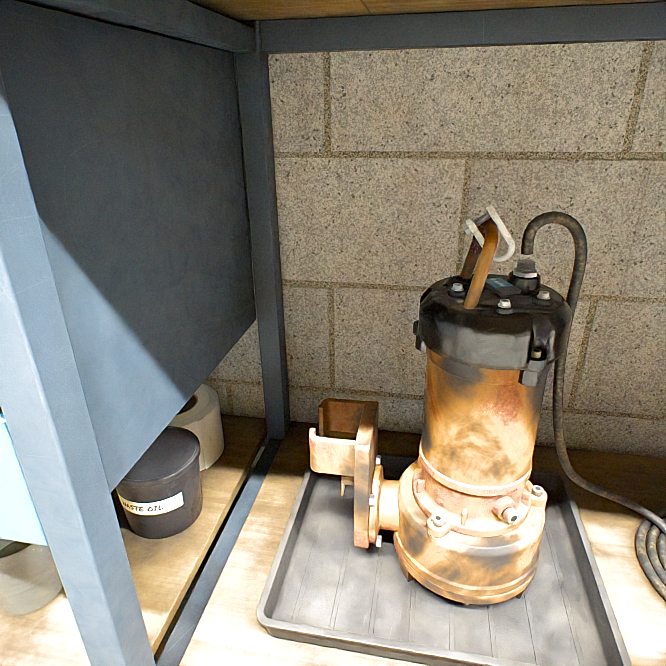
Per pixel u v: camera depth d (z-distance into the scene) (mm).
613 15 623
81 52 414
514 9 640
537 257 817
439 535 584
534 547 600
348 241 866
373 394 988
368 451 591
